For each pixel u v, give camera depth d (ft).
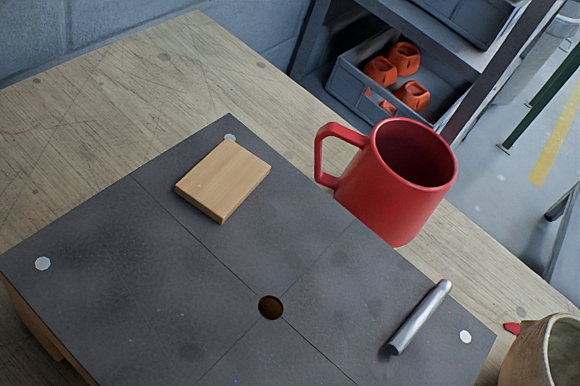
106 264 0.900
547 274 4.814
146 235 0.964
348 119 4.076
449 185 1.246
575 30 6.330
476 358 1.004
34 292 0.825
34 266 0.854
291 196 1.134
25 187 1.250
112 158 1.392
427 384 0.936
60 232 0.911
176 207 1.025
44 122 1.398
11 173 1.262
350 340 0.951
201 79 1.709
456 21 3.165
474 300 1.454
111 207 0.978
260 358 0.877
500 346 1.375
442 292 1.045
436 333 1.016
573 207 5.490
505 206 6.317
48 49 1.932
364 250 1.099
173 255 0.954
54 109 1.439
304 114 1.749
